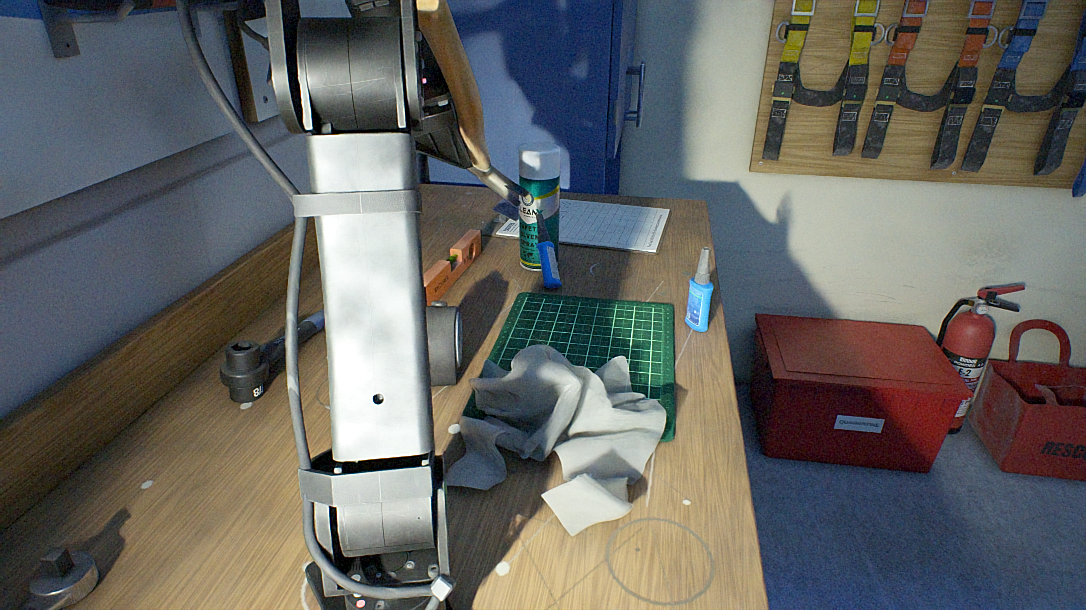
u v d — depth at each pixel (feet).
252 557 1.721
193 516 1.847
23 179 1.757
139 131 2.137
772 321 7.060
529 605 1.599
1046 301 6.797
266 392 2.382
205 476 1.991
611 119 4.519
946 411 6.046
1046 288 6.737
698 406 2.328
